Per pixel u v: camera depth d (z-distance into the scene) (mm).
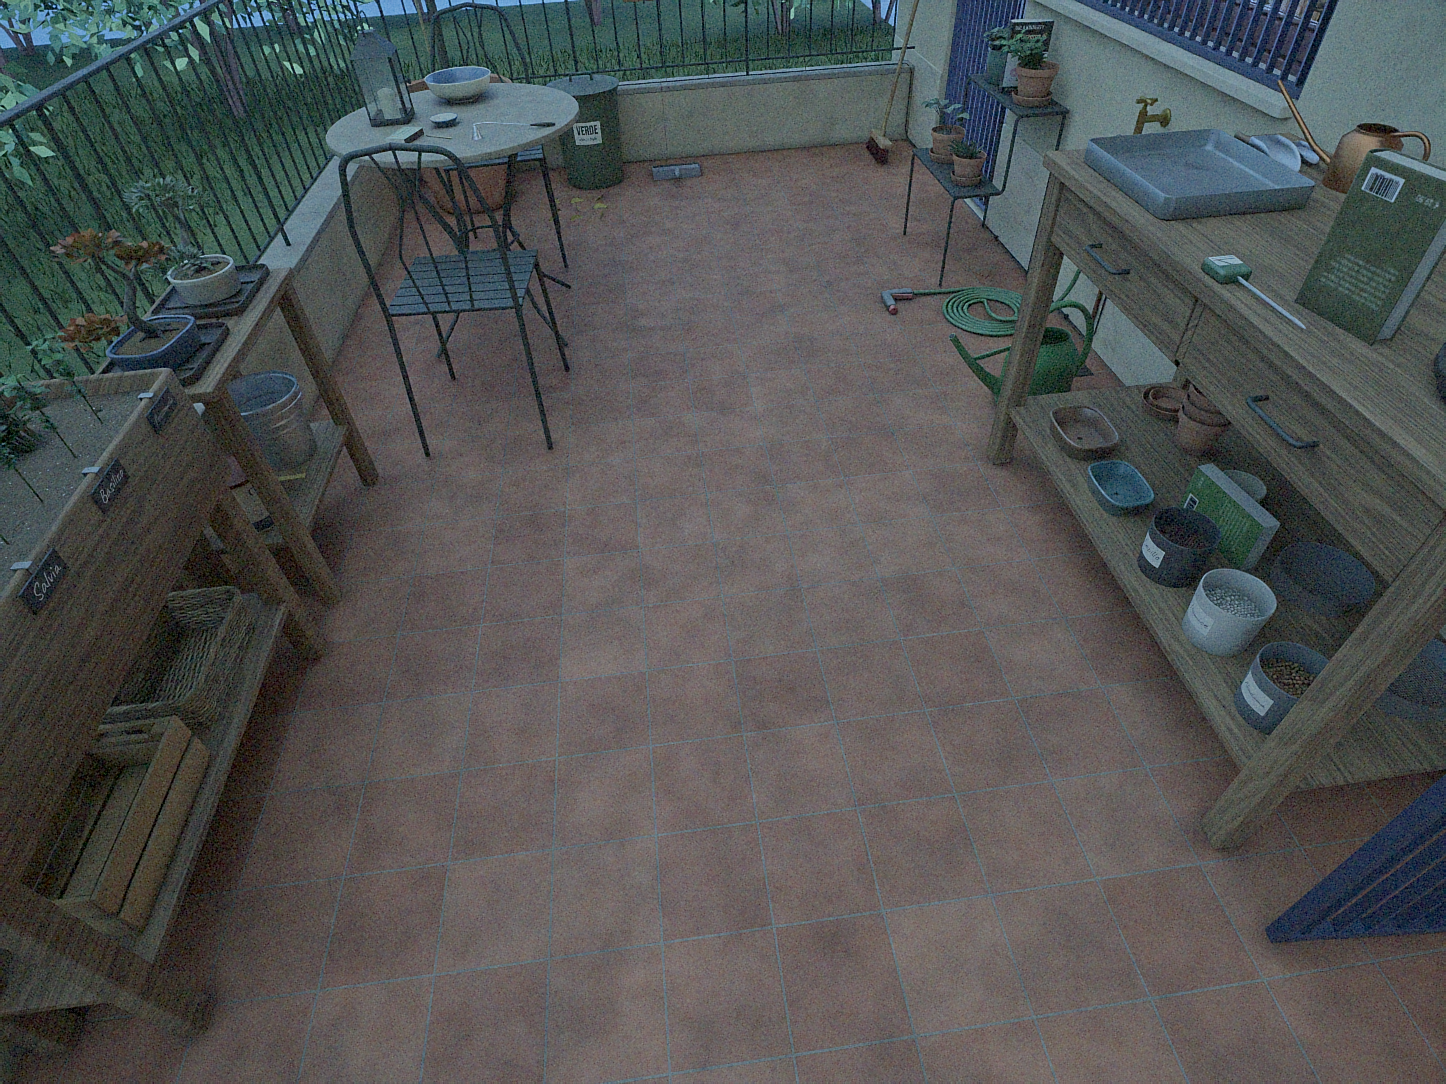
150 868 1261
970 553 2042
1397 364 1094
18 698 1005
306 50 3092
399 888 1475
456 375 2769
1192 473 1931
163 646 1644
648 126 4153
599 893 1454
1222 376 1311
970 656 1807
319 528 2216
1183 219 1466
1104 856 1464
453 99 2613
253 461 1683
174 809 1335
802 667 1804
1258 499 1782
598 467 2363
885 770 1610
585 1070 1252
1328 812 1505
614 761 1650
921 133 4127
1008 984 1316
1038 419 2114
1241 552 1673
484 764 1657
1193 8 2274
